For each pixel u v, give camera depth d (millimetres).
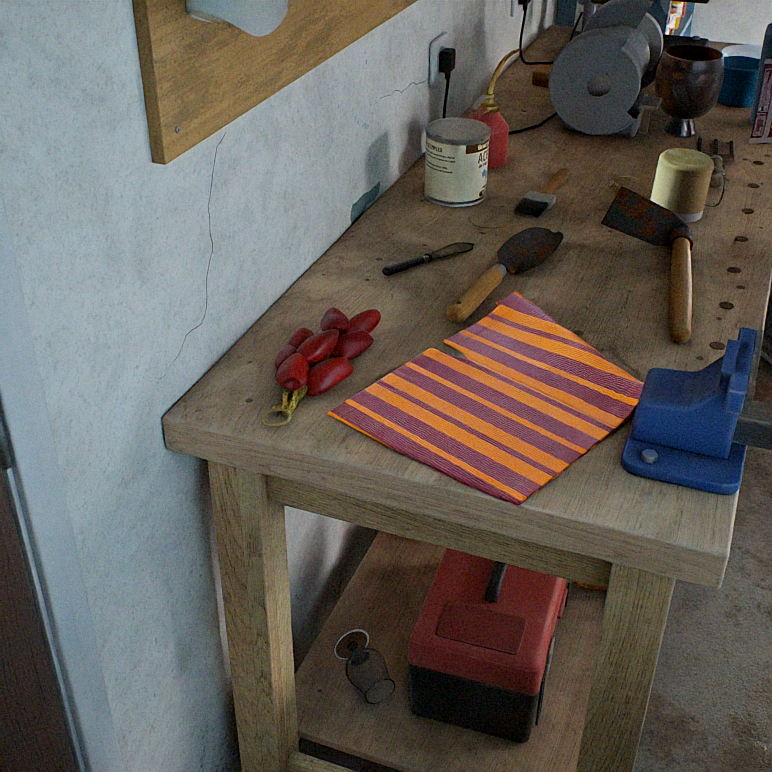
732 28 3417
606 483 1134
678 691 2028
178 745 1483
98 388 1101
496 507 1116
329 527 1920
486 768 1590
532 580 1680
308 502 1301
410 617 1854
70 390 1053
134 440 1193
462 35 2072
